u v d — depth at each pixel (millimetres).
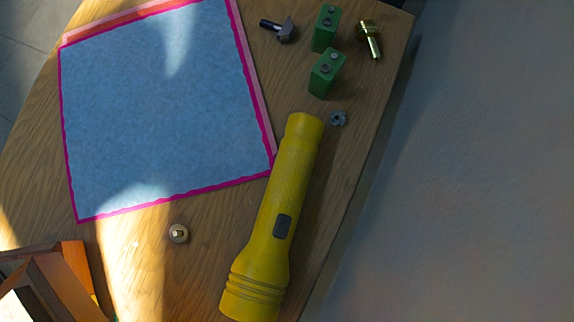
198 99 318
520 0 129
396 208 219
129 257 294
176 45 329
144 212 302
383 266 193
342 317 222
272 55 331
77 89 321
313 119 289
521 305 69
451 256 120
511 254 84
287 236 270
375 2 344
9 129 1168
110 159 307
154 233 299
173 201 304
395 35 336
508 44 133
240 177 306
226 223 301
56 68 330
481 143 133
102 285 288
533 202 83
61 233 297
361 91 324
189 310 285
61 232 297
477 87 157
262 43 333
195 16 335
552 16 98
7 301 156
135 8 340
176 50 328
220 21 334
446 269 119
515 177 97
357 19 339
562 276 59
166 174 305
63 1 1280
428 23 348
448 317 101
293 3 343
